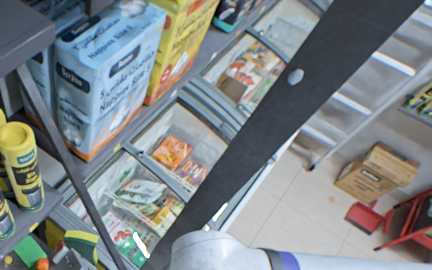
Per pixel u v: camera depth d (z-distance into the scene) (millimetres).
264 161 285
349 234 2209
